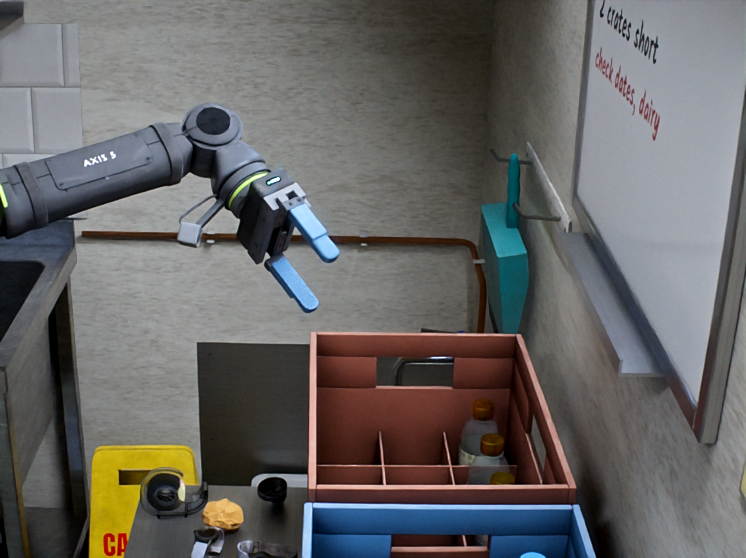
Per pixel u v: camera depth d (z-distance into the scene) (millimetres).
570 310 1596
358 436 1694
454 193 2574
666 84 1099
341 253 2622
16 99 2456
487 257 2030
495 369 1661
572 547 1238
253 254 1372
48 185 1272
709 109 968
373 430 1691
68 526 2765
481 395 1676
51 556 2650
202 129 1350
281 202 1290
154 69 2449
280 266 1377
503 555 1264
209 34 2423
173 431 2788
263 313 2673
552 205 1712
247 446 2806
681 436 1069
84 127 2493
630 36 1238
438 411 1683
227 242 2604
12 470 2126
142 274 2629
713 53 957
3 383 2031
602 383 1395
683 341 1034
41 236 2569
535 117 1902
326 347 1636
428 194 2573
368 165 2544
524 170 2006
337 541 1251
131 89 2464
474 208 2588
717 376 940
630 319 1189
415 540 1538
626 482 1265
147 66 2446
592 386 1449
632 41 1229
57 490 2847
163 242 2600
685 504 1047
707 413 953
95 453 2330
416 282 2653
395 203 2579
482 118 2509
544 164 1815
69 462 2745
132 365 2717
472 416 1632
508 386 1673
